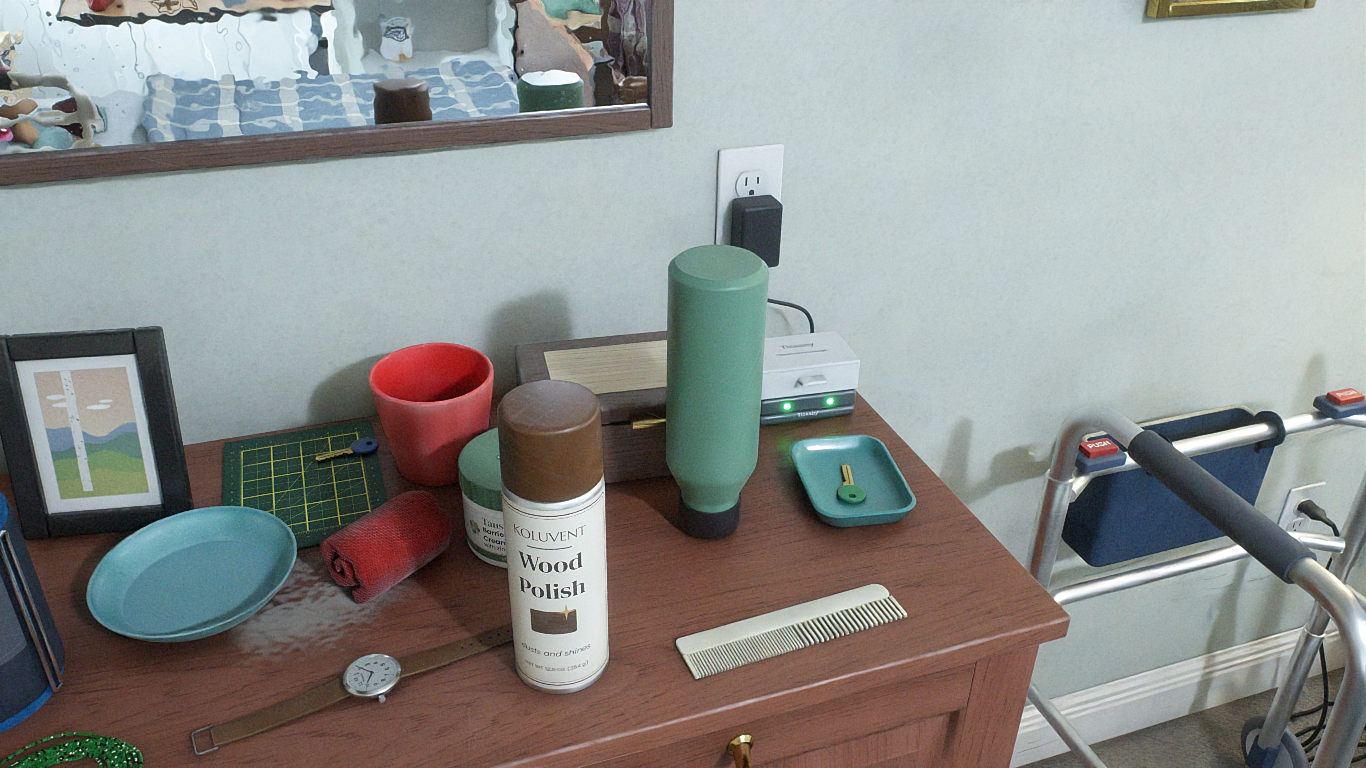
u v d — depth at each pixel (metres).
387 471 0.974
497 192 1.012
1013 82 1.147
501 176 1.006
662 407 0.929
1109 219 1.285
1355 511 1.460
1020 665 0.856
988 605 0.837
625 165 1.043
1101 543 1.389
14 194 0.875
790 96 1.067
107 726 0.717
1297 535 1.490
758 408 0.845
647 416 0.923
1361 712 0.880
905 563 0.878
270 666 0.767
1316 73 1.285
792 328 1.205
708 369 0.801
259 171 0.931
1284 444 1.617
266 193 0.942
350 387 1.057
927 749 0.876
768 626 0.806
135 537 0.848
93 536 0.887
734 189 1.089
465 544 0.888
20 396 0.844
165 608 0.808
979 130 1.162
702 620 0.816
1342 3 1.247
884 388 1.294
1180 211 1.318
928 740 0.870
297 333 1.013
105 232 0.913
